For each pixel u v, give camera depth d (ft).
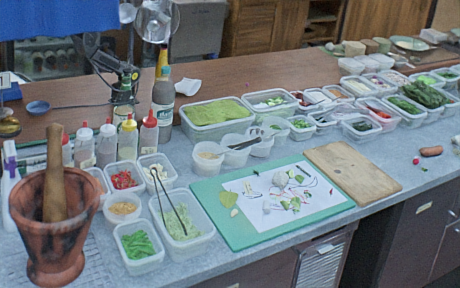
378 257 5.122
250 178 4.621
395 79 6.948
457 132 6.085
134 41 13.352
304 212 4.227
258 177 4.651
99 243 3.654
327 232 4.622
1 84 4.904
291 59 7.480
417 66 7.839
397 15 13.263
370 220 5.216
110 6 3.394
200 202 4.217
